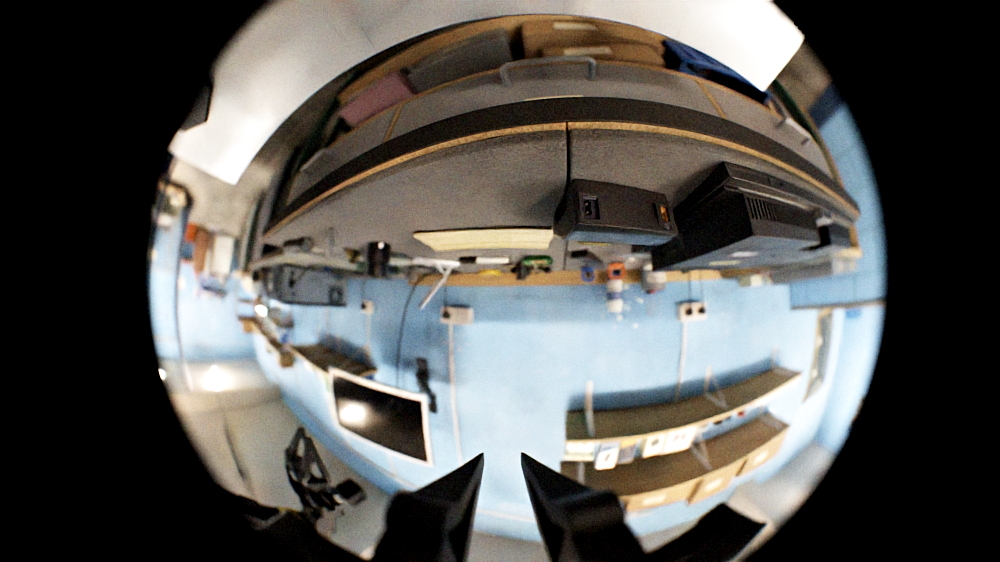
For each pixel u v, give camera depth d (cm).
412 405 55.0
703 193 15.7
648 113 11.4
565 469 69.4
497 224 32.7
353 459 102.7
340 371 58.4
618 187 18.9
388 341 105.1
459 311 93.4
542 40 27.6
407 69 38.5
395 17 6.0
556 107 13.0
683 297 76.6
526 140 14.2
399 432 52.2
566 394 82.1
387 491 91.5
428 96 23.7
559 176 18.9
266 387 125.6
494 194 22.8
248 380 123.9
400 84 40.5
